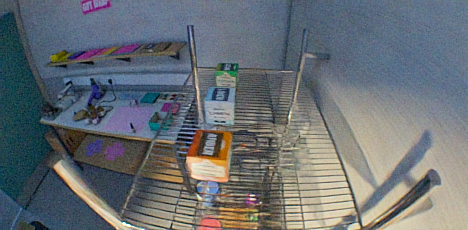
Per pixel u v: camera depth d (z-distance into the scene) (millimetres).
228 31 1261
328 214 494
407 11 206
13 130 1221
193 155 271
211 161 268
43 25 1251
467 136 97
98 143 1913
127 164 1698
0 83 1012
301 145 887
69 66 1550
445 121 143
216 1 1138
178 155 1308
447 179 121
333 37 551
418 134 203
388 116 292
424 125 190
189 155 271
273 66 1386
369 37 349
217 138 300
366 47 367
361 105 399
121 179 1827
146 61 1462
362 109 394
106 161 1708
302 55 602
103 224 1358
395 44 260
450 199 103
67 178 142
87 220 1353
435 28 148
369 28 344
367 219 298
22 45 1262
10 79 1157
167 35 1314
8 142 1129
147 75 1482
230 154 321
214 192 516
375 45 329
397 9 232
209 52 1372
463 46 97
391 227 214
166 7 1182
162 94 1560
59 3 1125
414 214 137
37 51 1447
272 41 1269
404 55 237
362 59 390
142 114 1357
